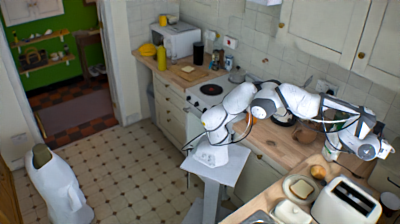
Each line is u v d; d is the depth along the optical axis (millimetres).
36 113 3409
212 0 1967
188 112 2114
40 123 3231
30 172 1724
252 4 2050
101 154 2816
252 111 1167
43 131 3104
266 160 1691
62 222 1939
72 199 1710
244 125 1773
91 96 3751
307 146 1602
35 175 1692
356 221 982
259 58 2196
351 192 1104
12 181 2403
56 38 3584
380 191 1287
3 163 2354
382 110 1491
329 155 1467
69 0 3442
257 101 1140
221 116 1402
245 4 2107
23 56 3401
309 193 1289
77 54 3886
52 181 1661
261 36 2095
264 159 1704
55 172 1676
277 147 1598
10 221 1739
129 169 2650
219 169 1587
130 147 2912
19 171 2574
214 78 2294
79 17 3639
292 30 1514
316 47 1416
